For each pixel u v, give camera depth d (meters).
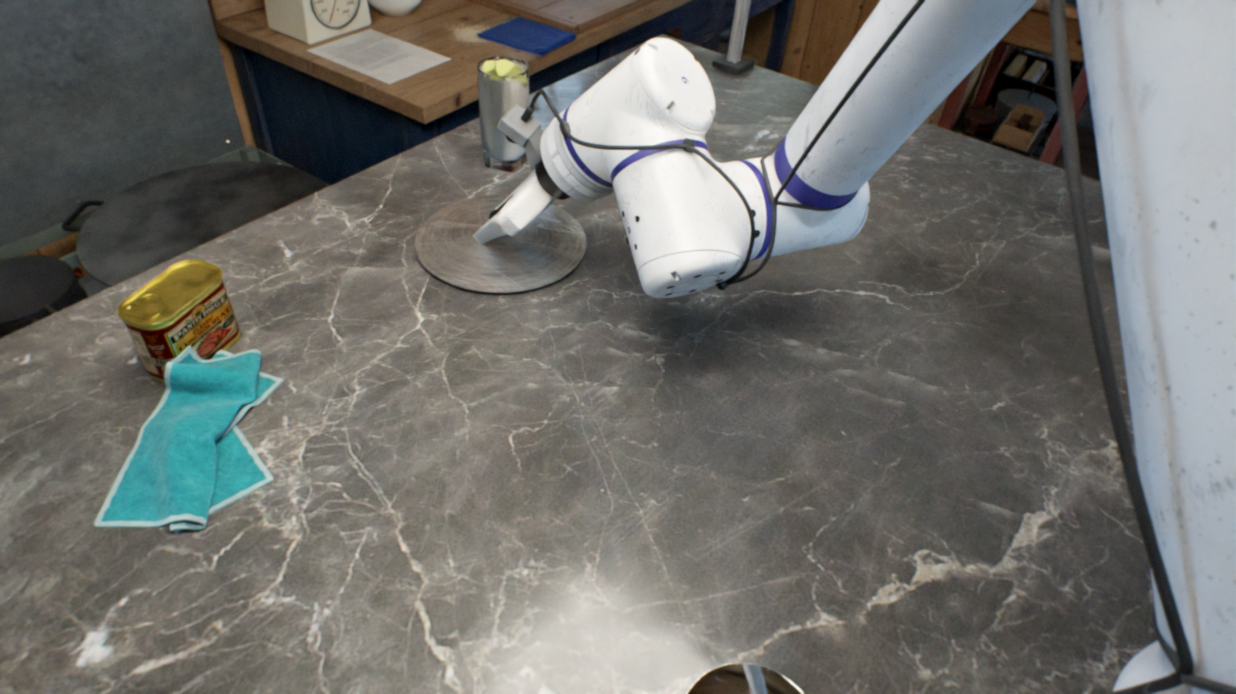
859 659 0.607
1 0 1.308
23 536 0.634
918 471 0.755
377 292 0.901
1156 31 0.239
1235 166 0.228
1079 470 0.770
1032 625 0.639
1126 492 0.753
